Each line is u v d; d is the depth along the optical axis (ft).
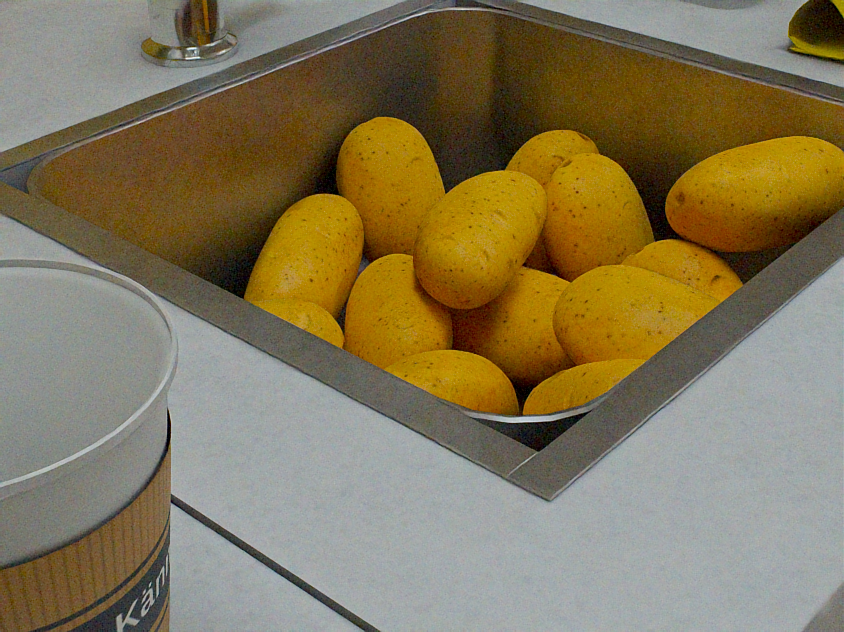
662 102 2.415
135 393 1.001
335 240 2.355
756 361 1.530
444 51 2.647
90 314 1.003
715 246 2.101
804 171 2.065
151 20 2.357
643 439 1.404
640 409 1.442
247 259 2.434
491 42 2.628
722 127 2.349
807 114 2.227
